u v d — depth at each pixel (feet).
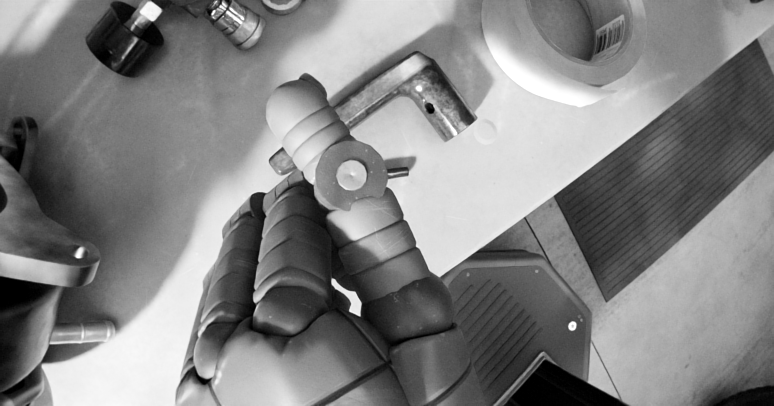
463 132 1.014
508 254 3.369
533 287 3.342
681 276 4.564
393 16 0.990
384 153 0.982
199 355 0.327
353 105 0.899
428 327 0.337
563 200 4.277
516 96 1.039
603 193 4.363
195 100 0.912
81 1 0.864
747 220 4.782
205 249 0.913
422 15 1.002
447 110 0.917
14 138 0.716
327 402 0.285
